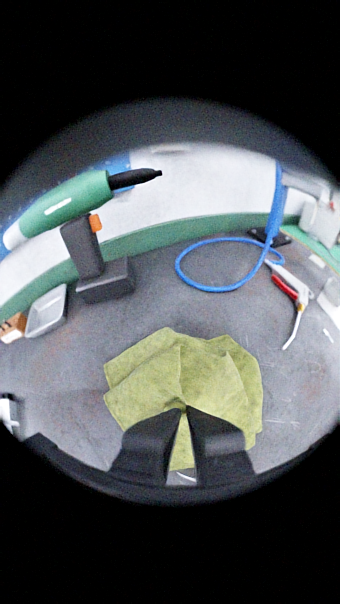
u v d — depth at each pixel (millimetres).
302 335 176
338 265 297
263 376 153
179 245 380
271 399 128
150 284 288
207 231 400
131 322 234
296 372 141
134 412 112
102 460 87
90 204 136
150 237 346
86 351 202
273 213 167
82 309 263
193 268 308
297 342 171
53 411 127
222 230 418
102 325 234
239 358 154
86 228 167
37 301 260
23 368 169
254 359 146
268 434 96
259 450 83
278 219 324
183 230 368
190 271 303
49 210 112
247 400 123
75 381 168
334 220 260
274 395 131
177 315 235
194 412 80
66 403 141
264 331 196
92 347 207
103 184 121
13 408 91
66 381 166
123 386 132
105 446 104
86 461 79
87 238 179
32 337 208
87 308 264
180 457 94
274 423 104
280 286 242
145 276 306
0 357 175
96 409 142
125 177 130
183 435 113
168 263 328
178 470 83
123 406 118
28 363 179
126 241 325
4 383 130
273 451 74
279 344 177
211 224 385
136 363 175
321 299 211
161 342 177
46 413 120
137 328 225
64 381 166
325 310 192
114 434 119
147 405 111
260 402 121
